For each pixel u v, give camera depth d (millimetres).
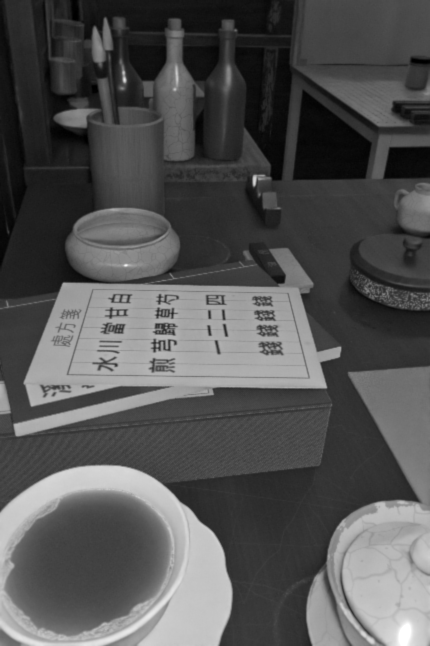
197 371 406
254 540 378
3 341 429
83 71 1330
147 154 730
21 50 877
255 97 2584
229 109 974
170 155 998
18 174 924
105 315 462
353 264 646
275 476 424
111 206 758
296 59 2352
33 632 271
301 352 430
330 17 2324
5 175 838
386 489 418
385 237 687
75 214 805
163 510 328
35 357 413
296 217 825
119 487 342
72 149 1046
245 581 354
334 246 750
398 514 329
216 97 966
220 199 871
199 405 395
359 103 1842
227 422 394
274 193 812
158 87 950
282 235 772
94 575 297
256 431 404
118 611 282
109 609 282
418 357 554
